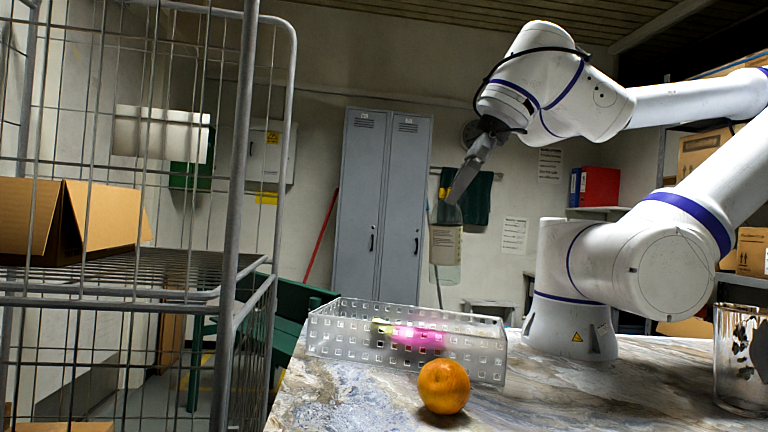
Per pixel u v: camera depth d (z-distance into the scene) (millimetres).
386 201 2758
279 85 3072
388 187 2759
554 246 872
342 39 3179
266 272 3112
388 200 2759
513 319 3166
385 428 496
